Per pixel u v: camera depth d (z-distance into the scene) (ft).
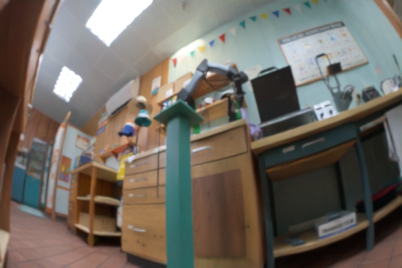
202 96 6.851
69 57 7.784
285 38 5.445
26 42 0.682
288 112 3.954
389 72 2.297
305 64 4.729
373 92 2.031
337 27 4.201
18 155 8.474
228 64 5.622
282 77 3.800
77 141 10.665
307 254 2.865
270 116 4.181
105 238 6.904
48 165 11.362
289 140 2.683
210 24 7.645
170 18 7.195
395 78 1.616
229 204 2.826
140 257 3.697
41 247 2.282
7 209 1.267
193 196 3.260
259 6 6.627
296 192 3.929
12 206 4.552
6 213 1.212
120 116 10.268
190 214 2.475
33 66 1.167
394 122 1.354
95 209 6.944
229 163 3.093
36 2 0.495
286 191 4.100
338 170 3.234
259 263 2.206
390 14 1.296
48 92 9.801
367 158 2.843
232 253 2.488
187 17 7.244
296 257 2.990
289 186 4.095
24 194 7.882
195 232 2.980
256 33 6.363
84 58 8.223
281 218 3.933
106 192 7.864
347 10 3.727
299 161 2.632
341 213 2.162
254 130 3.524
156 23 7.352
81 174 6.710
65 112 12.619
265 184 2.864
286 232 3.720
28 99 1.607
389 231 1.143
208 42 7.632
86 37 7.067
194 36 8.245
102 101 12.145
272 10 6.276
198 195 3.209
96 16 6.385
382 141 2.564
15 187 6.782
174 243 2.171
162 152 4.112
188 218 2.410
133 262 3.763
